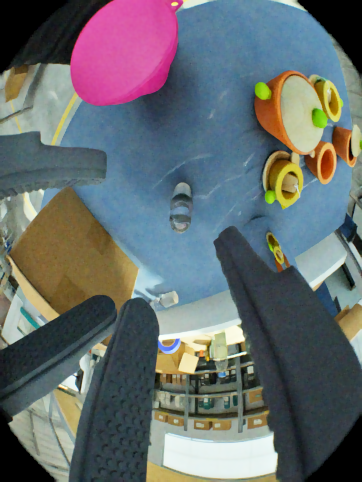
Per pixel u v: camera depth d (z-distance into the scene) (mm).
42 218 121
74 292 147
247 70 84
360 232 687
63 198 163
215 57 82
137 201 202
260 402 1333
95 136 140
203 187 185
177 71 98
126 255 272
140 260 279
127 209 211
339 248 177
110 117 127
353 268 126
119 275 237
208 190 187
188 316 377
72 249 163
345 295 1102
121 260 254
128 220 223
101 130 136
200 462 950
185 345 819
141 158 164
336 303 1212
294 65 51
